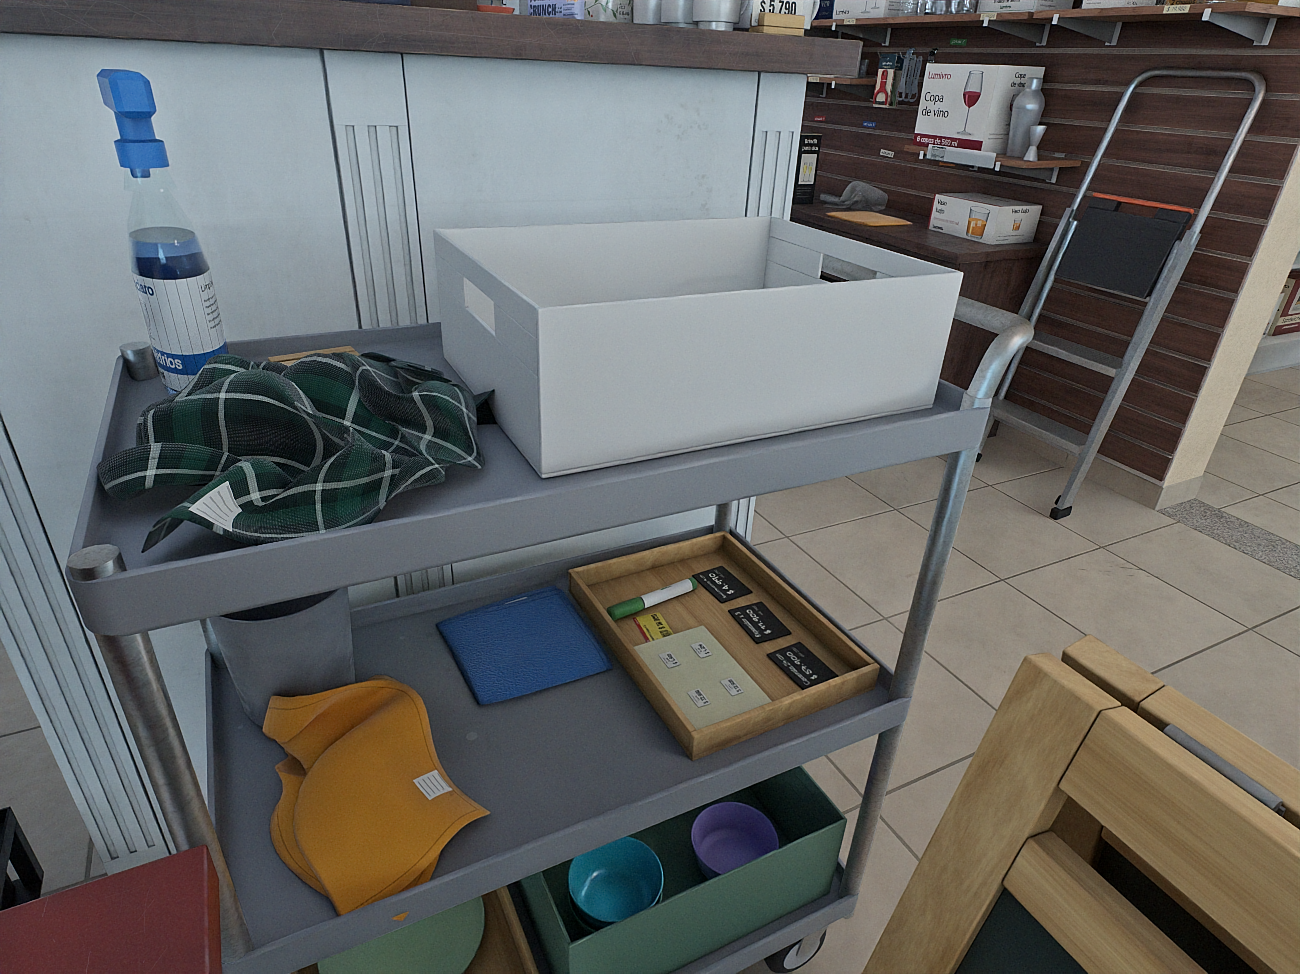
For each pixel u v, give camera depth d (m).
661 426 0.617
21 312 0.767
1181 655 1.788
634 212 1.012
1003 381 2.737
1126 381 2.184
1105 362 2.211
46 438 0.824
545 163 0.933
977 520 2.300
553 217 0.966
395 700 0.776
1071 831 0.482
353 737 0.722
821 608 1.011
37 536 0.860
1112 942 0.373
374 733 0.731
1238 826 0.330
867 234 2.665
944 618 1.872
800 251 0.884
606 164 0.967
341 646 0.814
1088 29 2.186
